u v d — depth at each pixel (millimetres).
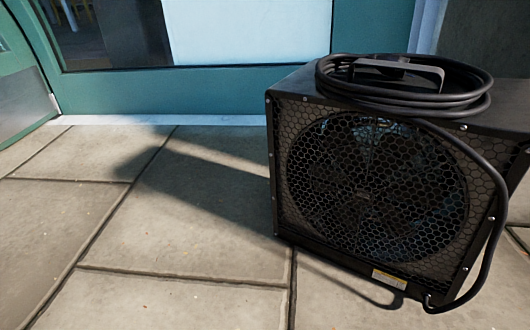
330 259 516
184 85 1004
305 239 527
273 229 566
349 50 869
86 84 1052
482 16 511
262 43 954
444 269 407
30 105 1017
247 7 900
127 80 1022
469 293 360
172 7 928
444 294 417
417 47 727
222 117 1030
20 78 978
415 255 436
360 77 416
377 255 476
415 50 796
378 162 403
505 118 293
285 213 537
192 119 1032
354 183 417
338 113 377
